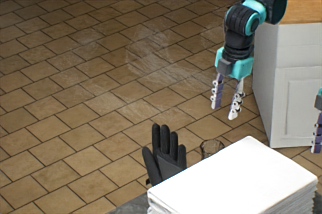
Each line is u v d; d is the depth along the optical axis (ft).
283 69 12.536
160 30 17.438
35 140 13.892
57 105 14.874
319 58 12.459
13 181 12.891
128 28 17.576
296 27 12.114
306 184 5.974
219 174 6.097
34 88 15.446
